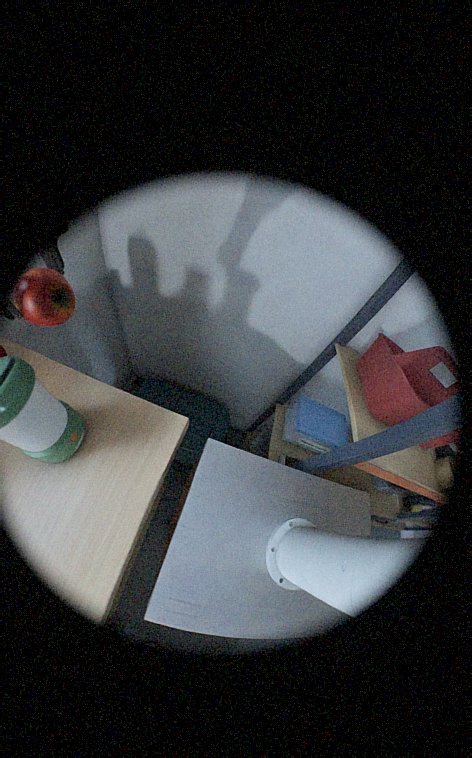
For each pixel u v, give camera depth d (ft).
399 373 0.918
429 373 0.927
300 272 1.315
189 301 1.935
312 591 0.484
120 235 1.359
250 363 2.491
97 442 0.729
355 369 1.432
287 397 2.592
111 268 1.735
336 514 0.956
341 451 1.075
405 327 1.261
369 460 0.932
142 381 3.307
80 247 1.243
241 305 1.797
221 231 1.205
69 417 0.614
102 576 0.479
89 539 0.534
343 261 1.091
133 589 2.206
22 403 0.353
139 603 2.102
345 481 2.364
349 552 0.434
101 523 0.578
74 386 0.828
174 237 1.328
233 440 4.124
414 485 1.000
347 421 2.794
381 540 0.394
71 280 1.387
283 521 0.865
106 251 1.539
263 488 0.944
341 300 1.373
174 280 1.743
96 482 0.648
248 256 1.342
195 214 1.112
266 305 1.707
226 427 3.252
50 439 0.519
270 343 2.098
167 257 1.523
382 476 1.044
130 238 1.384
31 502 0.518
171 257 1.516
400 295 1.069
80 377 0.863
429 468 1.079
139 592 2.205
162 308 2.120
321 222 0.910
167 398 3.242
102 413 0.802
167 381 3.613
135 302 2.133
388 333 1.401
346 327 1.488
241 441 4.162
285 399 2.646
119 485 0.670
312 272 1.275
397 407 0.943
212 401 3.473
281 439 2.458
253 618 0.588
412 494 2.449
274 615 0.607
